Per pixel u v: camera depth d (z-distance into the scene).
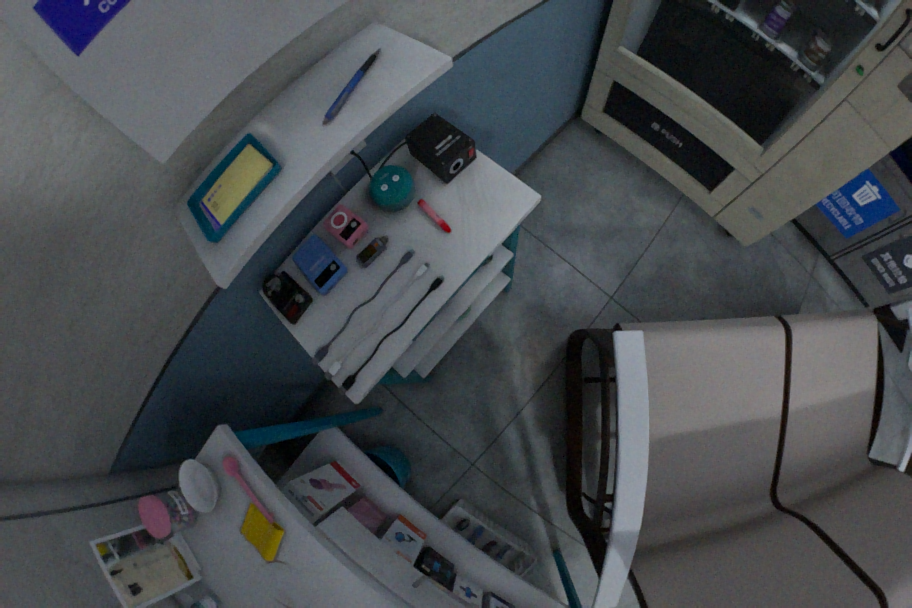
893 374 1.234
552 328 1.325
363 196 0.668
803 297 1.357
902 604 0.215
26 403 0.192
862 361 0.840
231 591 0.345
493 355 1.298
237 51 0.221
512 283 1.368
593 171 1.500
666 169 1.335
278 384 0.937
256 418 0.929
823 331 0.852
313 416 1.224
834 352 0.846
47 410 0.236
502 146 1.169
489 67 0.778
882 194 0.904
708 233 1.432
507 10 0.658
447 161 0.618
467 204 0.663
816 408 0.826
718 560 0.595
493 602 0.684
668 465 0.814
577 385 1.221
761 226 1.155
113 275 0.312
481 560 0.760
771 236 1.436
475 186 0.673
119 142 0.238
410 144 0.640
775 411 0.826
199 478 0.397
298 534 0.389
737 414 0.828
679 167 1.289
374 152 0.680
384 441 1.209
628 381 0.668
